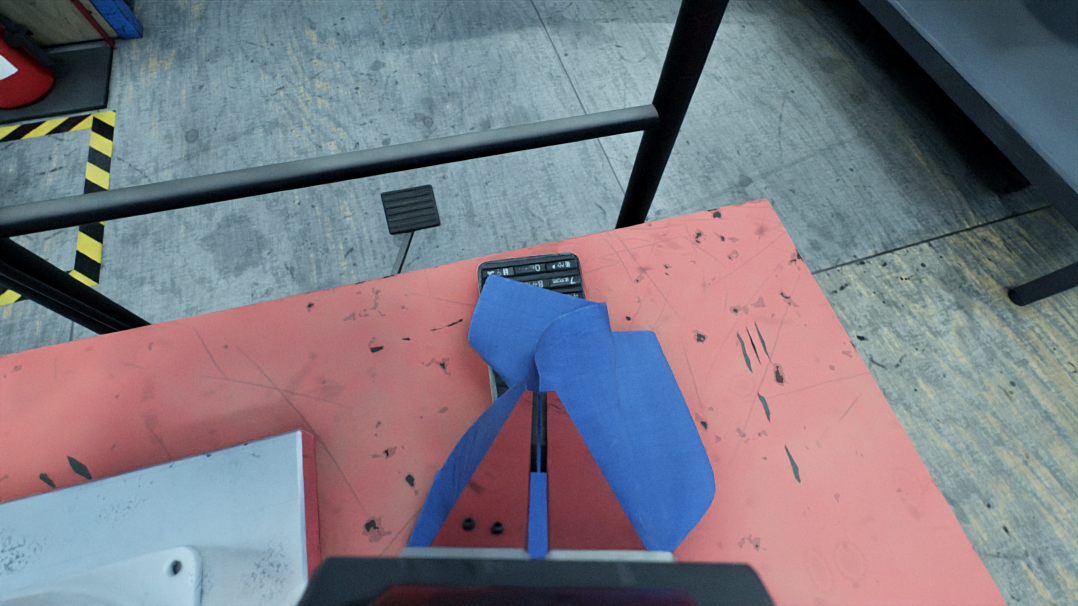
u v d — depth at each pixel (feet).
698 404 0.764
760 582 0.204
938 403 2.959
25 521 0.586
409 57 4.066
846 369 0.808
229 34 4.054
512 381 0.668
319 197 3.361
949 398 2.979
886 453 0.748
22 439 0.679
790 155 3.830
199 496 0.611
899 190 3.735
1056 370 3.113
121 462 0.674
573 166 3.636
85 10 3.649
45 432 0.685
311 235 3.218
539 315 0.739
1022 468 2.809
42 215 0.855
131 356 0.742
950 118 4.149
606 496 0.342
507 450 0.401
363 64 3.992
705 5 0.842
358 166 0.955
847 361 0.814
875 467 0.737
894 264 3.413
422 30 4.234
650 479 0.650
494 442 0.413
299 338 0.772
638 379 0.708
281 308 0.793
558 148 3.708
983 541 2.615
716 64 4.277
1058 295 3.381
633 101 3.996
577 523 0.314
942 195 3.739
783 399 0.777
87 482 0.611
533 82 4.024
